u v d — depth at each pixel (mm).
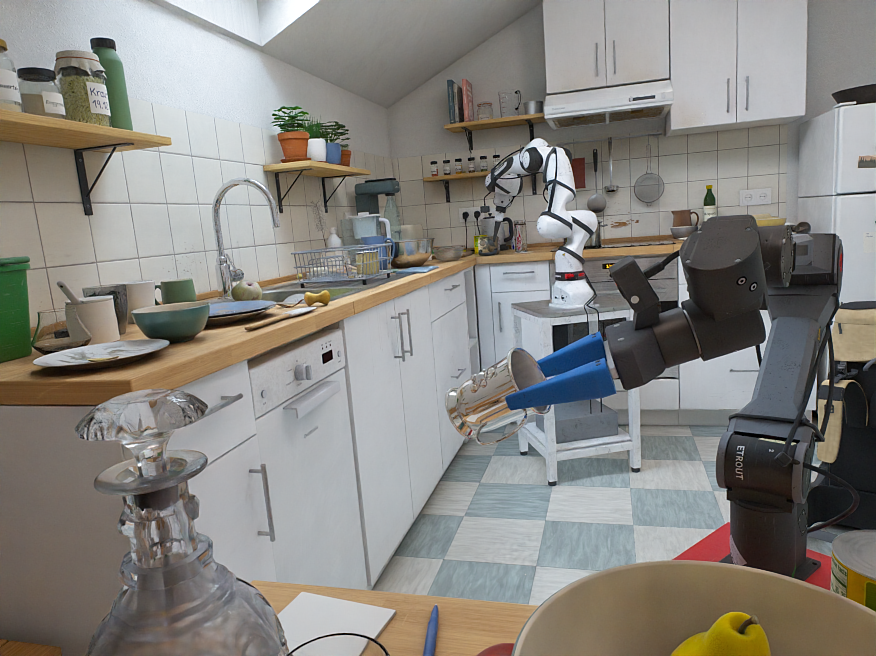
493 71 3546
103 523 935
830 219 2765
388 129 3759
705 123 3032
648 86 3002
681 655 377
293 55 2545
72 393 902
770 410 684
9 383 929
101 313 1205
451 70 3605
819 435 663
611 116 3194
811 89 3164
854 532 465
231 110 2188
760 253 479
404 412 2062
